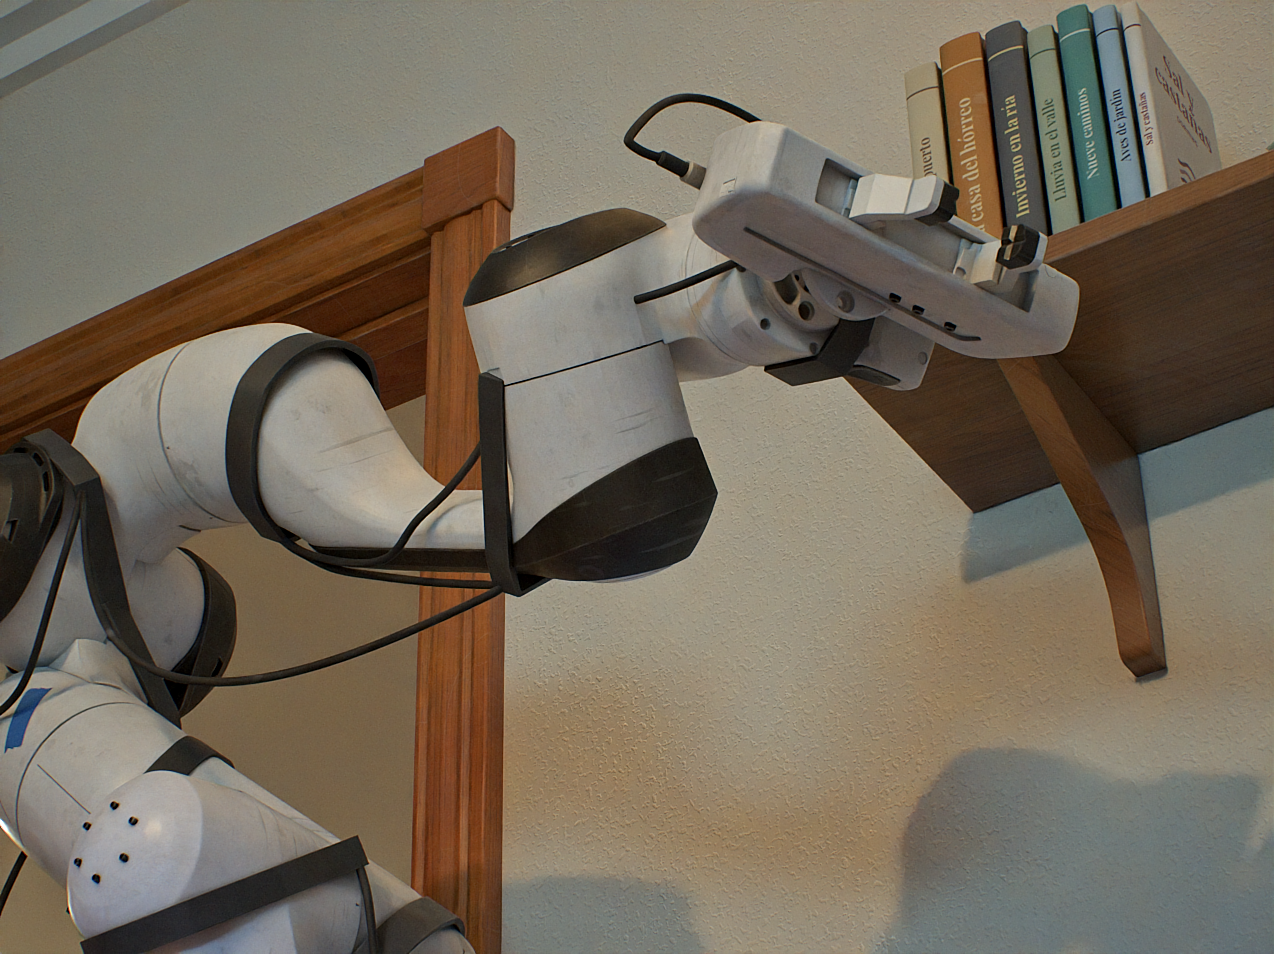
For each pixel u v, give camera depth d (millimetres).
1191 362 1829
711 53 2335
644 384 1501
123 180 2698
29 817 1610
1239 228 1724
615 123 2356
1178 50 2064
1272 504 1833
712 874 1933
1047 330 1449
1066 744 1831
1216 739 1772
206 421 1637
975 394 1853
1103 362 1828
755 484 2082
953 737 1881
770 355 1507
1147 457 1905
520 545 1539
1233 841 1731
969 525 1959
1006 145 1854
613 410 1492
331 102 2579
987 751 1861
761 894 1903
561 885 1998
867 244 1399
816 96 2244
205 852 1415
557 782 2046
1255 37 2030
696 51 2346
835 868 1881
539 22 2474
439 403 2282
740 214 1402
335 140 2548
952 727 1885
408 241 2405
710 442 2126
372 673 3922
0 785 1638
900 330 1526
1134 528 1849
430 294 2357
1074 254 1742
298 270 2459
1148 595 1830
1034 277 1451
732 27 2336
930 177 1366
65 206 2731
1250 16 2042
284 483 1623
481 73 2483
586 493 1494
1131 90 1834
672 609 2067
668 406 1512
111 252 2652
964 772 1863
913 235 1419
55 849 1589
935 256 1425
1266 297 1777
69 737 1613
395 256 2417
